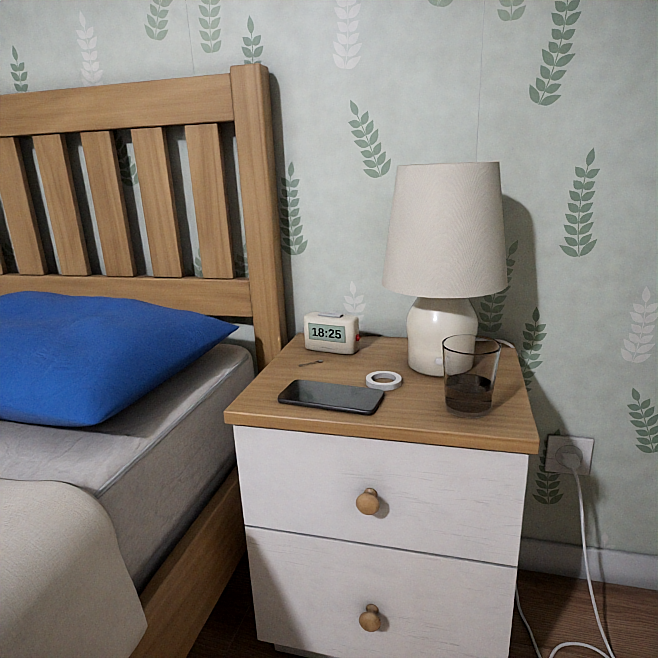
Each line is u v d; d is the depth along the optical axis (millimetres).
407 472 694
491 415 687
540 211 879
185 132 953
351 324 901
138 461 661
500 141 860
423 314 796
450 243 706
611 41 776
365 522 740
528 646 939
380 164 922
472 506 685
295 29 885
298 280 1038
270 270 984
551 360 958
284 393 759
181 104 931
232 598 1071
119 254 1077
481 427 658
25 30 1014
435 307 788
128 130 1027
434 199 700
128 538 641
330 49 881
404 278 748
